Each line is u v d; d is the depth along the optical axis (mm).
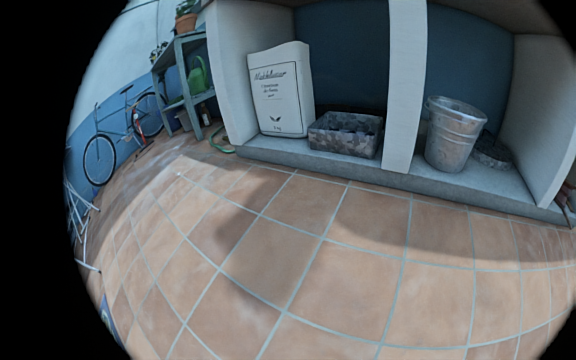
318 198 518
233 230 429
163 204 500
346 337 231
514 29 217
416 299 276
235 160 714
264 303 283
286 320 258
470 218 413
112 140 723
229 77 499
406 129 395
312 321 259
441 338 192
